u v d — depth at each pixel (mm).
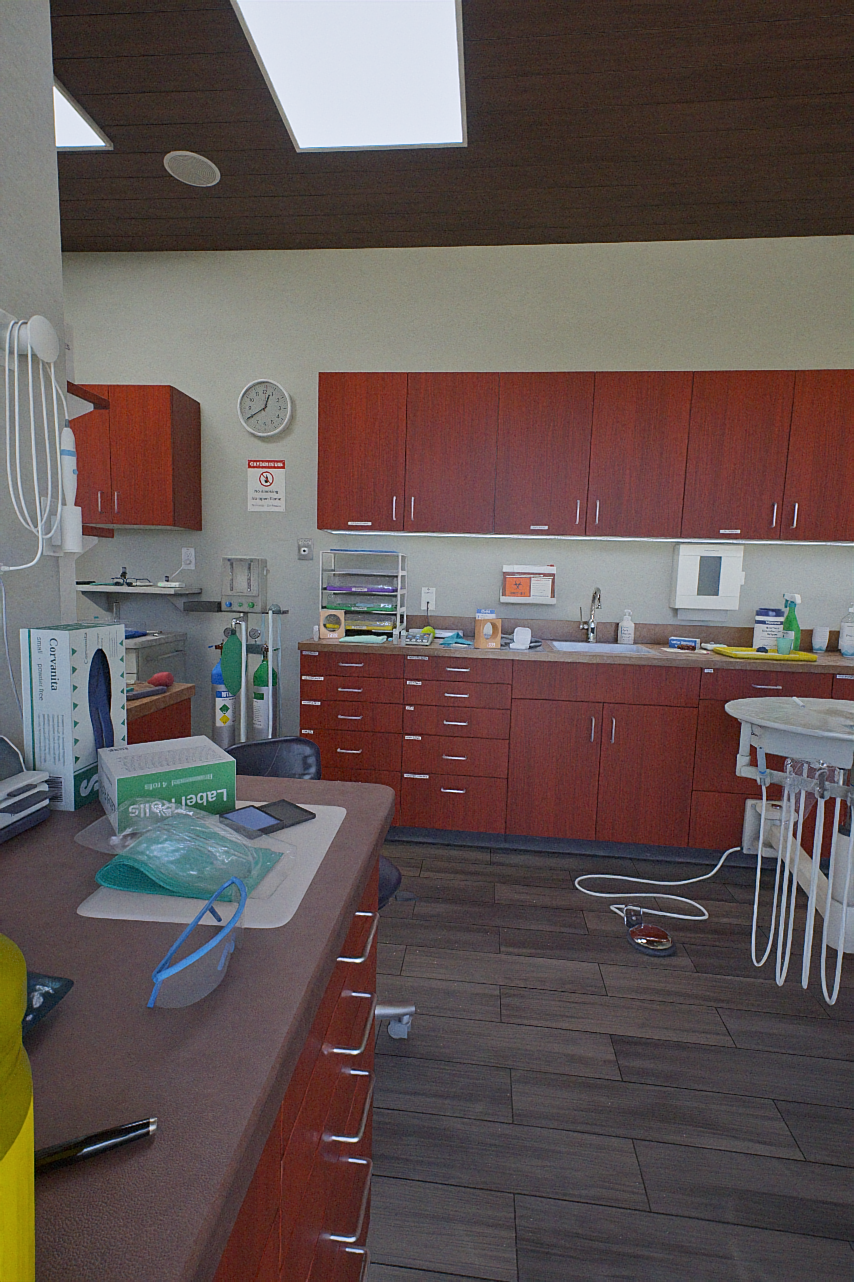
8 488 943
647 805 2569
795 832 2520
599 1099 1433
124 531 3267
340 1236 738
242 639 2784
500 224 2757
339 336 3051
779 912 2278
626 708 2536
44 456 1015
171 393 2873
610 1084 1476
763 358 2869
